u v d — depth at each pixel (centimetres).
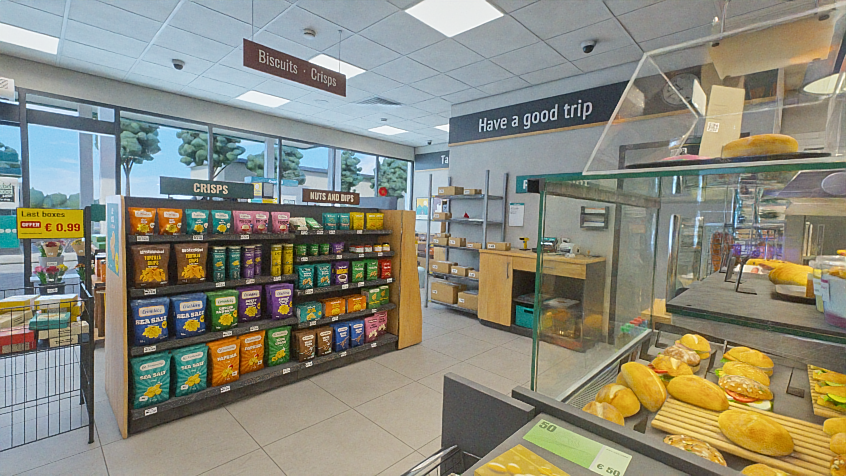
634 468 54.2
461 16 300.8
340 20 314.9
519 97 465.2
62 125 463.3
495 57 375.4
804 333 51.6
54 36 371.4
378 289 339.6
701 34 321.5
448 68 407.9
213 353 241.5
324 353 298.8
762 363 106.5
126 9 313.7
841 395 83.9
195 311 233.8
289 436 215.2
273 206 295.3
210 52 390.8
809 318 56.3
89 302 201.6
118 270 215.0
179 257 228.9
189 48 383.5
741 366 98.7
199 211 241.0
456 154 536.3
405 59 388.2
